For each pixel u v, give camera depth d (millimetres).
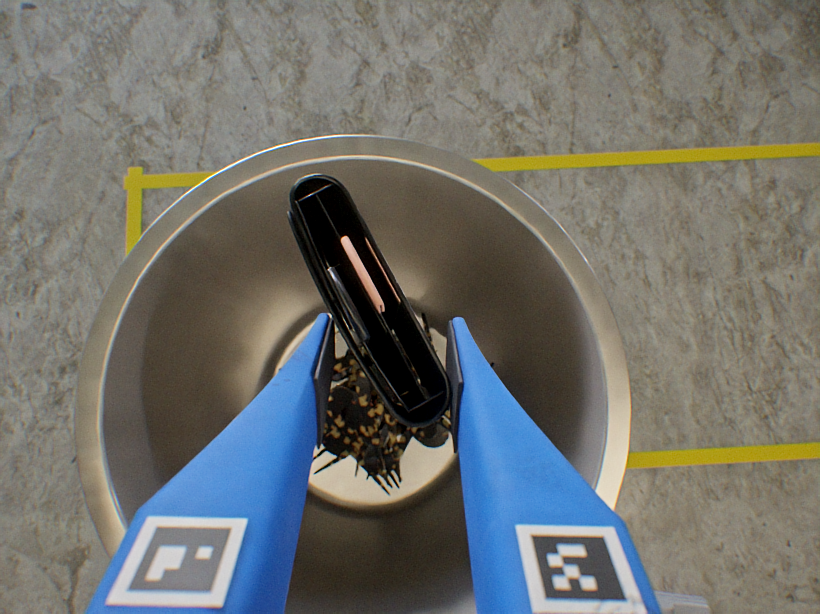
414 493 663
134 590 85
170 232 366
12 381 674
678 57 770
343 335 155
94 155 722
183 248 383
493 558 98
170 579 87
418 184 403
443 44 762
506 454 115
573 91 757
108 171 719
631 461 681
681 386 698
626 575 90
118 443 360
